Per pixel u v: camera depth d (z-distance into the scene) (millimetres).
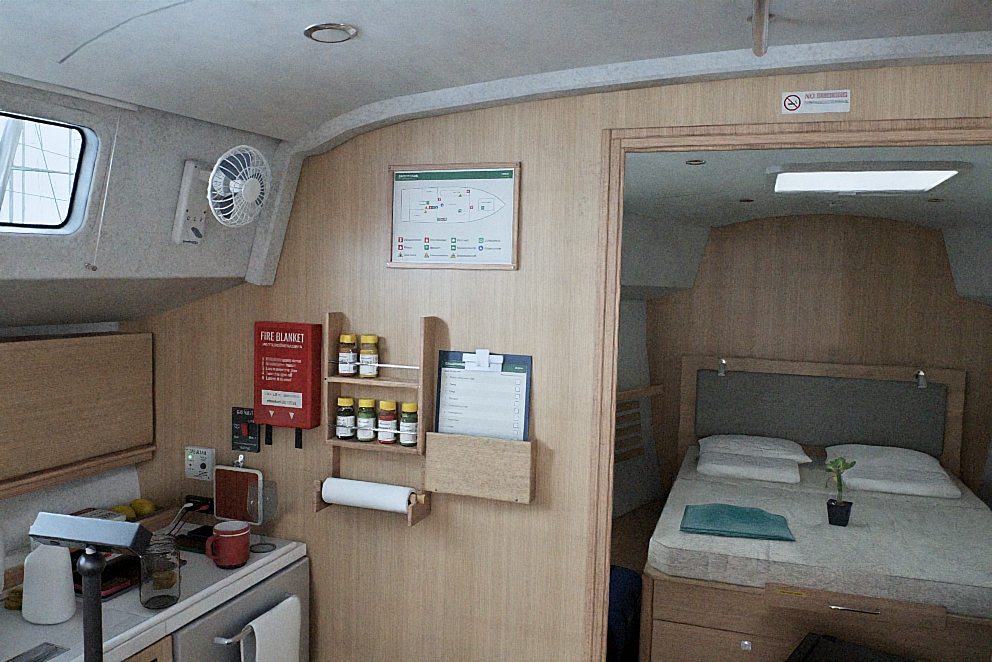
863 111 1449
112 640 1309
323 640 1912
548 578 1705
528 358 1694
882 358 4516
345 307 1846
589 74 1553
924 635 2549
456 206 1734
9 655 1269
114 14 1102
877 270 4504
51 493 1856
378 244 1808
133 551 740
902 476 3720
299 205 1876
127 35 1169
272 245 1849
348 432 1808
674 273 4639
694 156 2657
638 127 1594
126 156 1445
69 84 1239
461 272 1741
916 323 4446
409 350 1794
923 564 2679
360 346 1837
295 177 1849
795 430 4522
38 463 1701
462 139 1726
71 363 1778
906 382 4312
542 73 1585
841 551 2799
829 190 3374
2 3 1001
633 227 4141
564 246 1658
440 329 1765
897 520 3194
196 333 1999
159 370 2046
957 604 2517
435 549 1795
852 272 4550
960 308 4365
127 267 1530
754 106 1515
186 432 2025
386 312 1809
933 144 1404
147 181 1508
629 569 3441
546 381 1686
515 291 1700
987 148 2392
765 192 3459
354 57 1403
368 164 1808
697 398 4705
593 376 1642
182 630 1466
